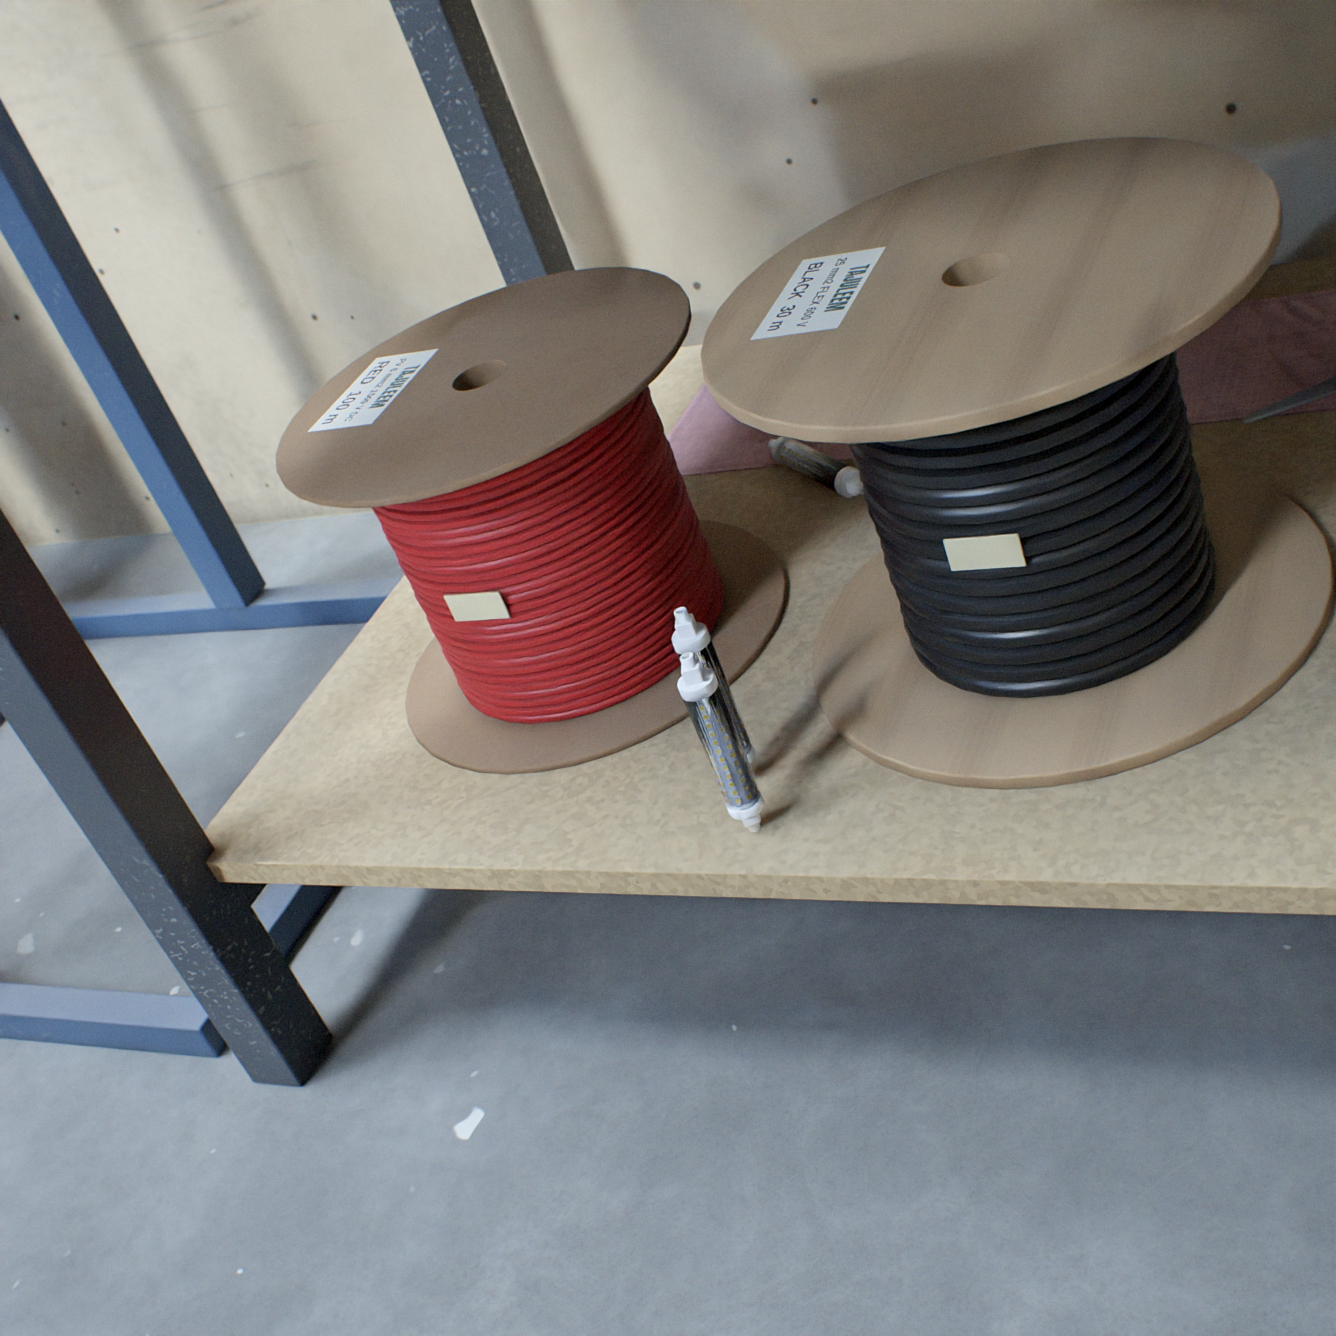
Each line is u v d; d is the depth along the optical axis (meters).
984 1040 1.030
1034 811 0.901
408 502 1.028
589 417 0.967
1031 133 1.365
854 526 1.182
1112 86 1.319
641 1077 1.098
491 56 1.427
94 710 1.043
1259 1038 0.967
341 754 1.169
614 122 1.489
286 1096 1.194
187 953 1.136
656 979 1.164
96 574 2.005
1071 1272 0.891
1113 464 0.884
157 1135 1.206
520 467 1.005
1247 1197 0.892
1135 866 0.846
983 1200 0.943
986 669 0.958
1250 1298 0.848
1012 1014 1.039
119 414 1.626
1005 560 0.902
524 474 1.006
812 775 0.985
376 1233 1.068
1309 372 1.143
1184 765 0.891
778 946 1.150
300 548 1.879
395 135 1.577
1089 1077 0.984
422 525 1.035
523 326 1.108
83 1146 1.223
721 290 1.556
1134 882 0.839
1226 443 1.112
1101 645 0.932
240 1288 1.070
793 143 1.442
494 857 1.023
